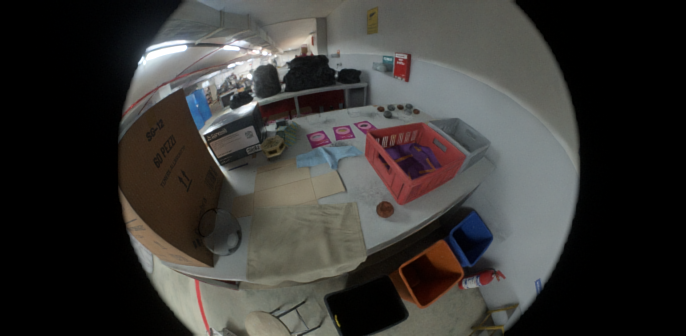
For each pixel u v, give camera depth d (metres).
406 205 0.482
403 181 0.414
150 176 0.100
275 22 2.204
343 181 0.574
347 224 0.437
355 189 0.544
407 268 0.994
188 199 0.270
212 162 0.492
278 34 3.684
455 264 0.562
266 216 0.443
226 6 0.524
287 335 0.281
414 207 0.473
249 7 0.917
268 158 0.661
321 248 0.372
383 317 0.471
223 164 0.649
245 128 0.611
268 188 0.540
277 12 1.589
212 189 0.446
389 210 0.432
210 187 0.434
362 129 0.874
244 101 1.483
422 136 0.696
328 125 0.921
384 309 0.597
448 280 0.551
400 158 0.641
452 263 0.587
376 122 0.947
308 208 0.477
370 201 0.502
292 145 0.765
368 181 0.572
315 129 0.887
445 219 1.078
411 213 0.456
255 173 0.606
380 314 0.533
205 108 4.105
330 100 2.906
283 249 0.357
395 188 0.482
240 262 0.302
